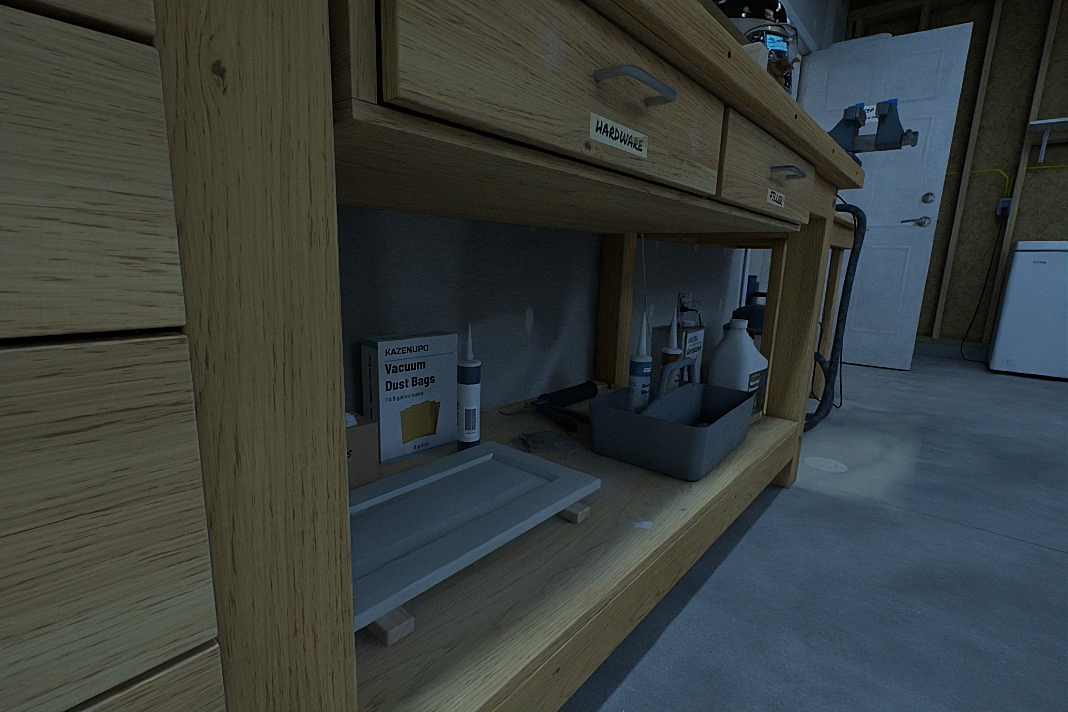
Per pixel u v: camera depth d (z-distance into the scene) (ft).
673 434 3.319
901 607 3.194
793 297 4.598
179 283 0.772
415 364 3.540
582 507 2.816
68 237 0.669
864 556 3.751
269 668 1.043
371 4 0.999
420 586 2.048
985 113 11.899
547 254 5.164
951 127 9.753
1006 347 10.501
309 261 0.979
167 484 0.800
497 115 1.213
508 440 4.000
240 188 0.869
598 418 3.670
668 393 3.775
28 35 0.615
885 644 2.874
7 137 0.614
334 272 1.021
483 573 2.301
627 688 2.526
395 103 1.052
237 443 0.928
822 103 10.889
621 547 2.544
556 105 1.370
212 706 0.906
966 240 12.403
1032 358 10.270
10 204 0.624
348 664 1.194
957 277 12.601
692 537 2.927
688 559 2.931
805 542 3.918
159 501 0.795
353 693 1.218
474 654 1.829
